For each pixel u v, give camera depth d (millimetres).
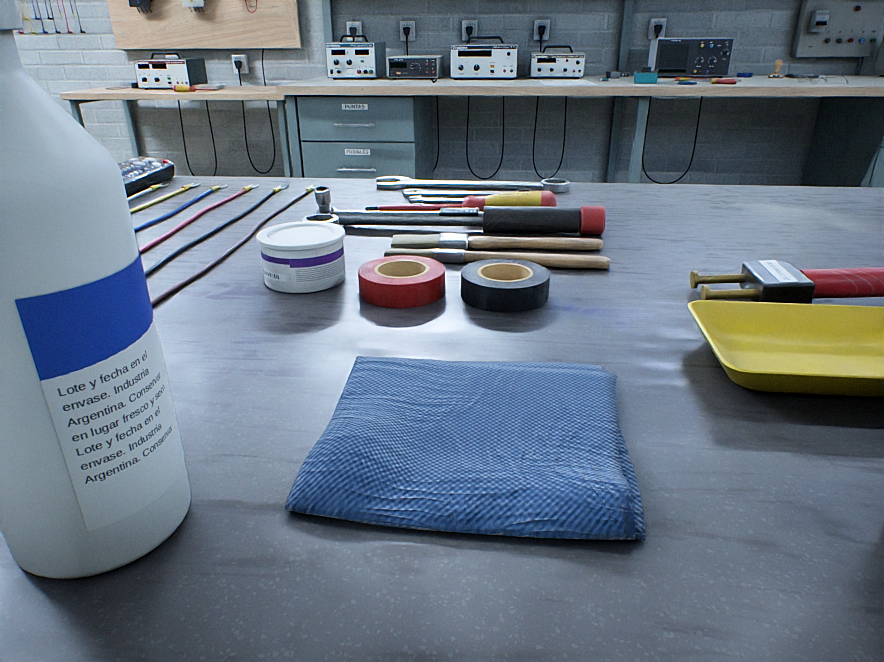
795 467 293
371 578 235
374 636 212
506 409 330
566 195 792
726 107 3138
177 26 3237
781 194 789
